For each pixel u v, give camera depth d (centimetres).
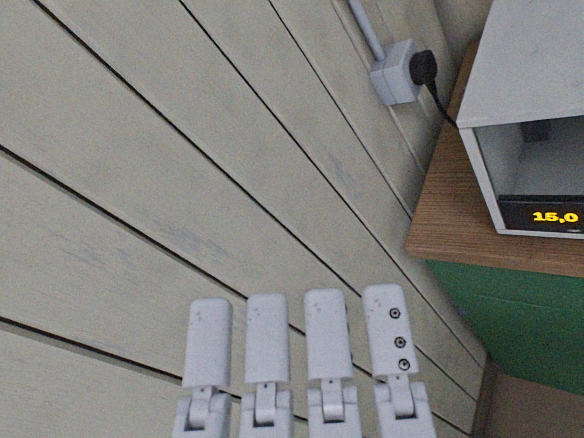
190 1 33.1
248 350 11.9
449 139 64.3
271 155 41.5
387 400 10.8
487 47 38.8
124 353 30.5
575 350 72.1
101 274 28.7
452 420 93.8
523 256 47.4
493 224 51.9
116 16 28.4
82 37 27.1
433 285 79.2
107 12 27.9
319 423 10.4
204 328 12.3
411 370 11.0
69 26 26.4
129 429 31.0
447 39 78.1
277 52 41.4
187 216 34.1
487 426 114.2
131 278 30.5
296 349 46.6
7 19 23.6
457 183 58.7
